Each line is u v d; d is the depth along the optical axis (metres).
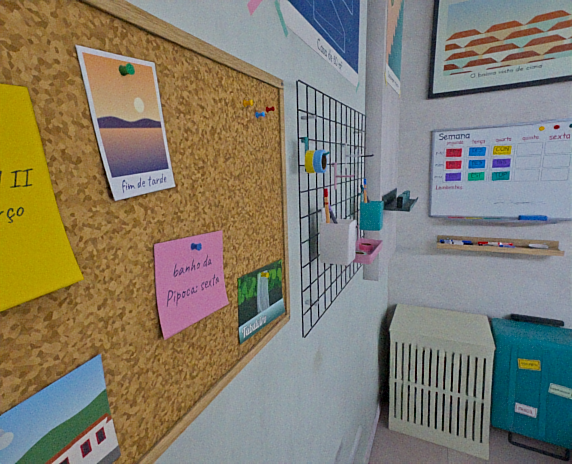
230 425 0.519
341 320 1.090
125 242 0.320
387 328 2.082
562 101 1.566
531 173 1.647
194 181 0.403
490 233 1.767
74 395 0.283
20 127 0.238
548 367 1.561
